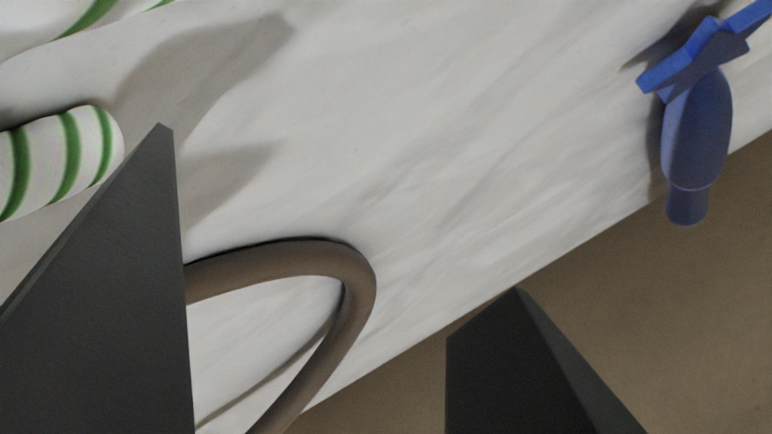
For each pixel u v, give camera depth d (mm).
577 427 149
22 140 183
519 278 427
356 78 231
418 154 280
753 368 436
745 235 441
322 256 287
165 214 134
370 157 267
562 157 335
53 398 106
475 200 329
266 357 354
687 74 296
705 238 443
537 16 249
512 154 312
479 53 250
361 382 450
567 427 150
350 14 209
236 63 204
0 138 182
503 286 425
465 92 263
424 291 379
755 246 440
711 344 438
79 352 112
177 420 113
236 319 313
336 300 342
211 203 246
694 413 436
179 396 115
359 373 426
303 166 253
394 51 230
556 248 417
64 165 184
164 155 143
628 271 444
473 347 165
